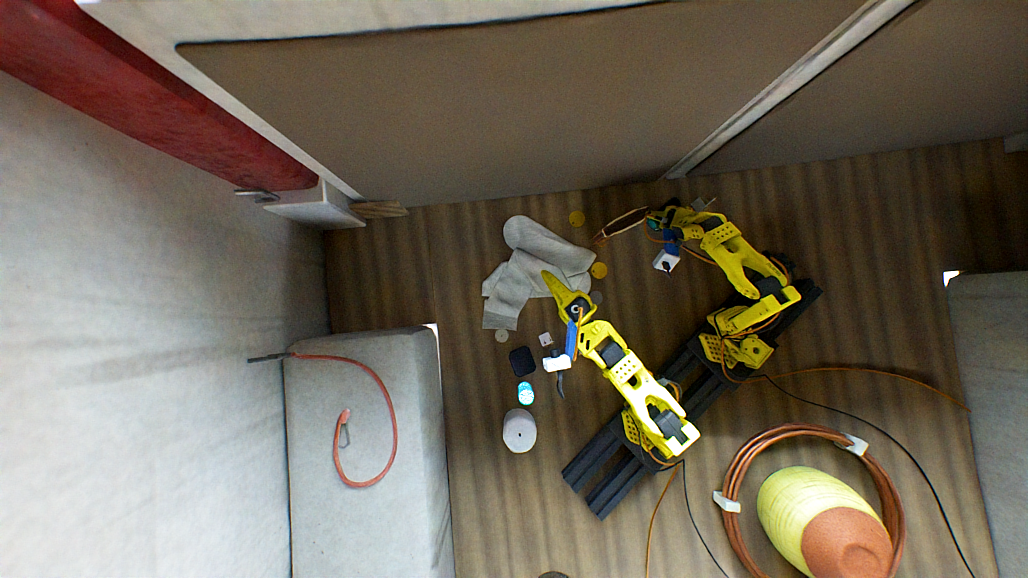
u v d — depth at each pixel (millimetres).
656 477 901
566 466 897
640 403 619
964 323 892
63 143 410
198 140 504
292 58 375
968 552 897
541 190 862
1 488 336
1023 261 917
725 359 846
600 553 896
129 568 441
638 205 921
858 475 901
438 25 363
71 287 401
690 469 902
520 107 498
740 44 428
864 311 913
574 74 441
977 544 897
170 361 506
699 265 917
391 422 707
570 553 895
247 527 617
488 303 901
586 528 897
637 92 495
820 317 913
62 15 325
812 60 504
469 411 906
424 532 707
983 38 490
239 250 648
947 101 659
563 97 486
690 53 431
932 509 899
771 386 908
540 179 786
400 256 918
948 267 916
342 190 770
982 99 672
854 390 907
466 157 637
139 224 484
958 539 897
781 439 904
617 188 923
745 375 862
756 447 867
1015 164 924
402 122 507
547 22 363
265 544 655
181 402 517
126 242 465
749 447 875
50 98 404
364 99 449
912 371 909
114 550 425
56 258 391
